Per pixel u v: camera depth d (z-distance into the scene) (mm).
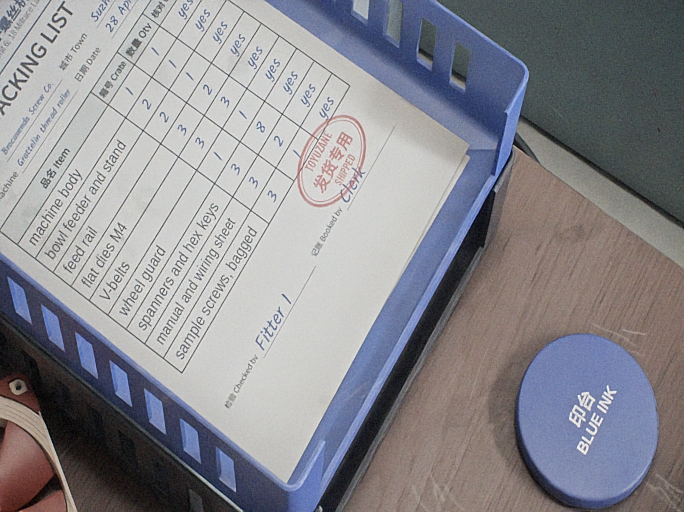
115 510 1052
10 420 1050
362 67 1103
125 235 1046
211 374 1011
